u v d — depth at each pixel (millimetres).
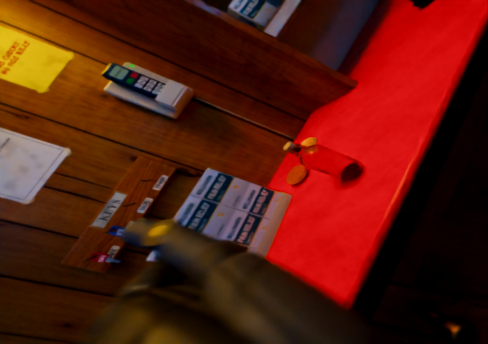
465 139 201
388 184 171
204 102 456
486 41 181
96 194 402
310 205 261
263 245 288
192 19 320
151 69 432
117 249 392
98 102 407
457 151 198
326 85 372
